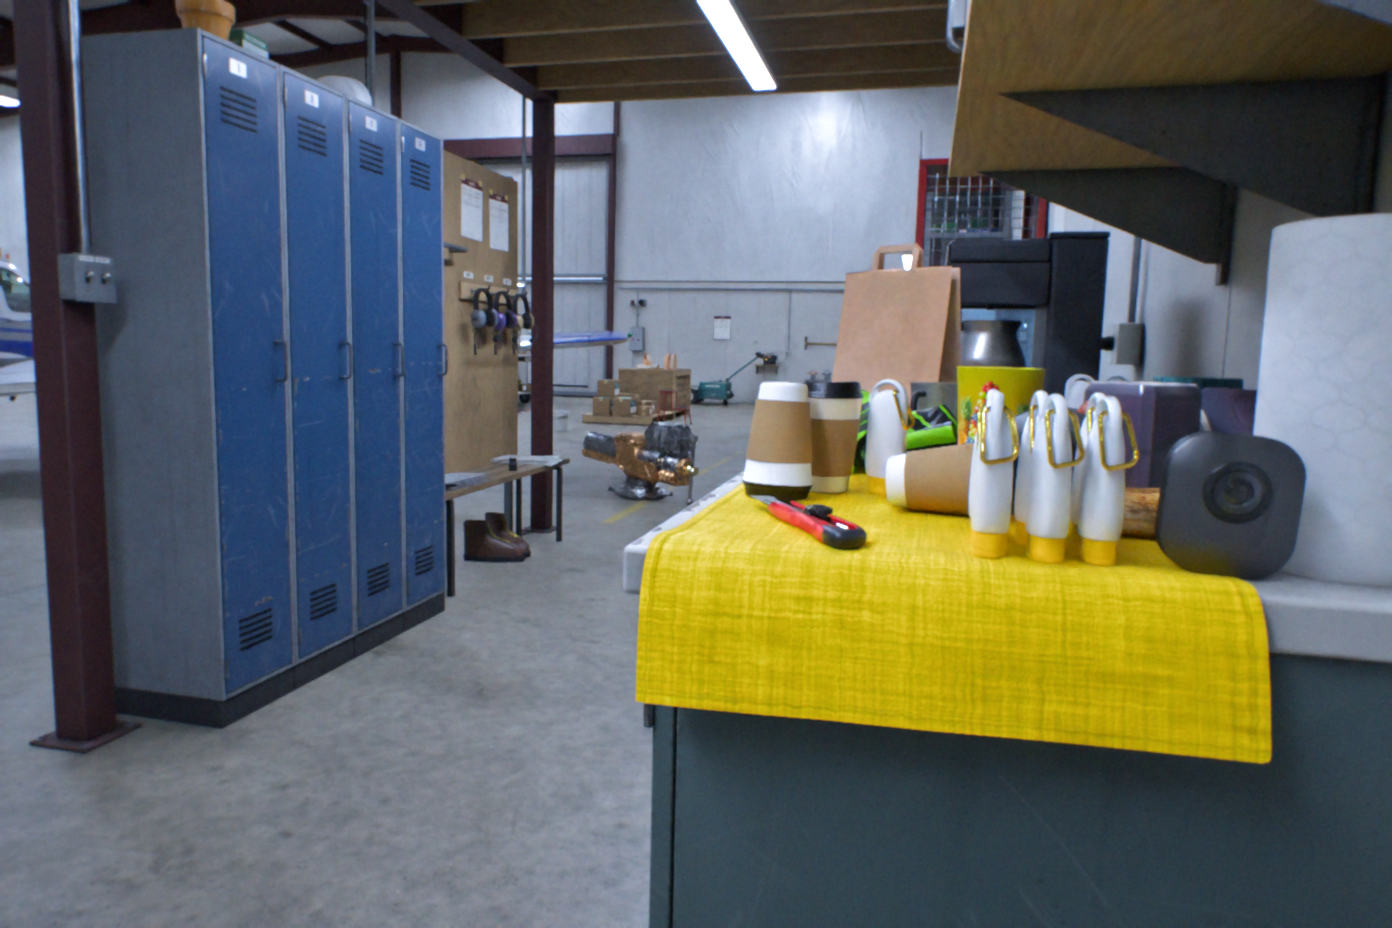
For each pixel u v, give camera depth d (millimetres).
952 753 615
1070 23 782
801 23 4074
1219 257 1347
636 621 3602
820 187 18086
